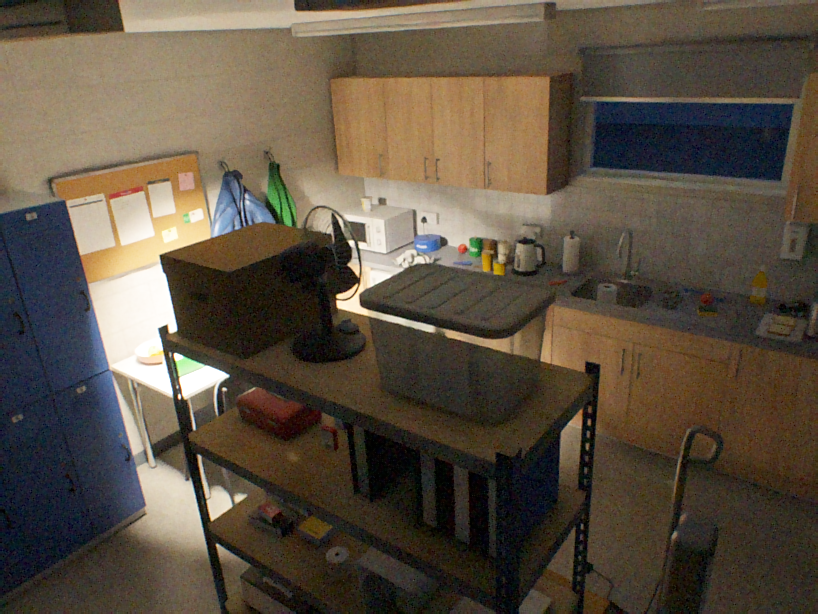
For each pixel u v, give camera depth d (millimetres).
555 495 1671
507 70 4156
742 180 3631
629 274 4008
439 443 1352
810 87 2956
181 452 4124
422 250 4779
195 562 3232
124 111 3507
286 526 2146
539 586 1897
